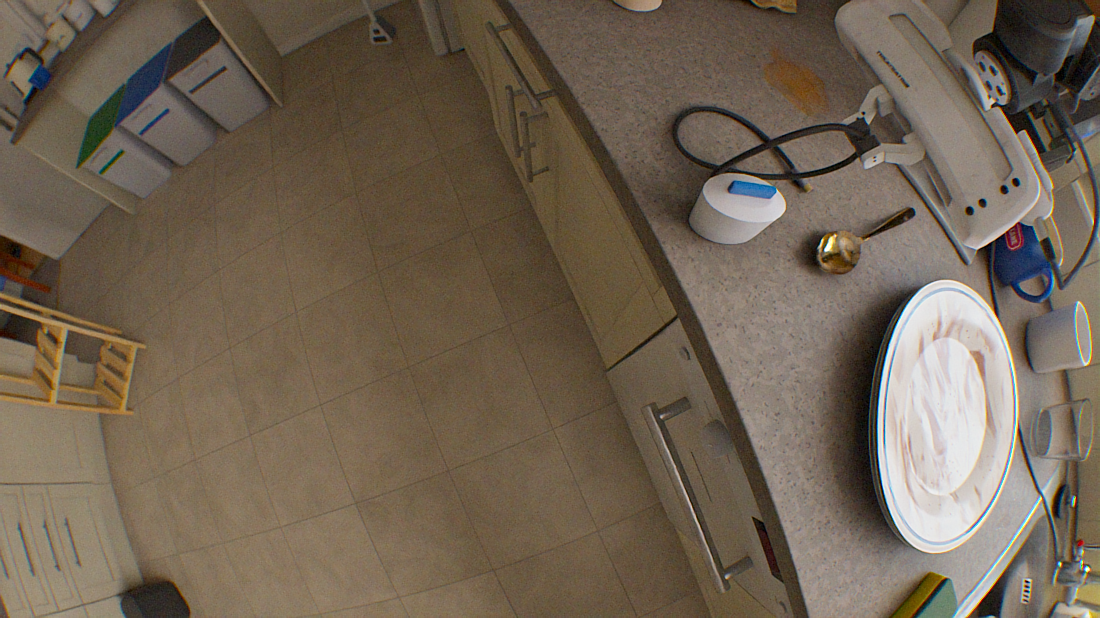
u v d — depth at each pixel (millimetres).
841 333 310
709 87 361
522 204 1323
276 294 1279
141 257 1336
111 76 949
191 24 1059
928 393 280
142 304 1288
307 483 1152
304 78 1486
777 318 314
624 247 533
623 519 1127
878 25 184
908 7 160
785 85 365
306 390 1212
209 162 1417
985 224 153
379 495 1147
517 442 1177
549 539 1119
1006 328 306
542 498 1144
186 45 1004
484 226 1309
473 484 1154
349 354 1234
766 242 327
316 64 1501
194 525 1107
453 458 1169
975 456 264
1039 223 128
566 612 1069
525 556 1109
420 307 1260
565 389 1206
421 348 1235
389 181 1352
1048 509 243
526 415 1192
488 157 1362
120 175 1168
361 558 1104
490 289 1268
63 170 858
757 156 344
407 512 1137
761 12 392
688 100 357
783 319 313
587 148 510
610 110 354
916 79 173
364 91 1447
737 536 500
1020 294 285
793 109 357
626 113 354
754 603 514
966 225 164
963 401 277
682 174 340
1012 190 135
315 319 1258
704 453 527
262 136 1426
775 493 286
